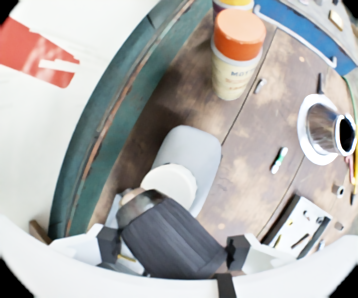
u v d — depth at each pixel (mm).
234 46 162
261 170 339
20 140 106
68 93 145
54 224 265
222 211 347
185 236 78
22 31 55
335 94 312
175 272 68
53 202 239
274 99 340
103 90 249
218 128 356
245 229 338
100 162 326
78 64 137
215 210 349
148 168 373
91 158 296
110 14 129
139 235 78
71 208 312
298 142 328
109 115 294
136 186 376
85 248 68
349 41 250
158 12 246
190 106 366
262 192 337
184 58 372
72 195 301
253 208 338
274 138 338
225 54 187
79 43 121
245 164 345
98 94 243
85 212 351
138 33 239
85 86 164
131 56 263
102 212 386
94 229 83
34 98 106
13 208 107
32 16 54
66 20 90
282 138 335
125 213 85
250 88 385
